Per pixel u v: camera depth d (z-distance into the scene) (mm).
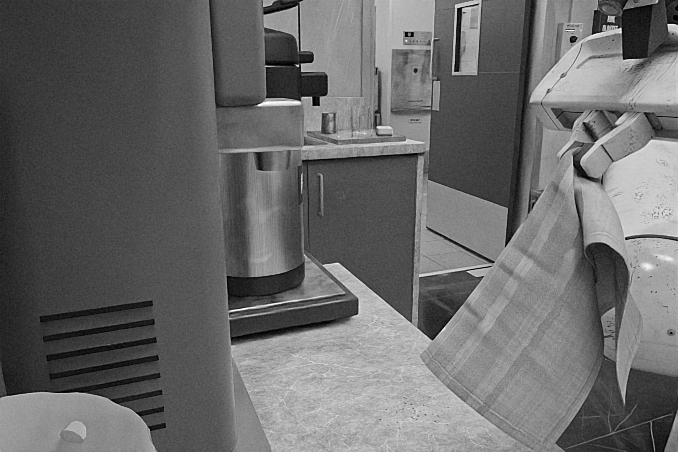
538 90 460
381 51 6624
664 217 526
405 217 2320
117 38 324
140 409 388
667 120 352
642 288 471
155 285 370
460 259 3759
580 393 384
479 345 387
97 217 345
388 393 598
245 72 381
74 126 327
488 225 3651
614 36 416
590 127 393
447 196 4120
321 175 2089
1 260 337
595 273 382
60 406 242
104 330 364
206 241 376
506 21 3273
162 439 400
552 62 3149
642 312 466
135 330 373
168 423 399
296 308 726
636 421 1987
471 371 387
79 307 355
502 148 3430
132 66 331
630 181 604
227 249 737
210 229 376
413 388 607
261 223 726
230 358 417
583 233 350
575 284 367
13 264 337
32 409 242
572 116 439
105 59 325
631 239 514
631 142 360
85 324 359
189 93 347
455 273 3494
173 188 358
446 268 3586
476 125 3674
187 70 343
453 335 402
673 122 349
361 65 2725
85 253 348
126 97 334
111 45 324
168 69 339
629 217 542
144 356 380
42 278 342
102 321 363
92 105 328
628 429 1943
